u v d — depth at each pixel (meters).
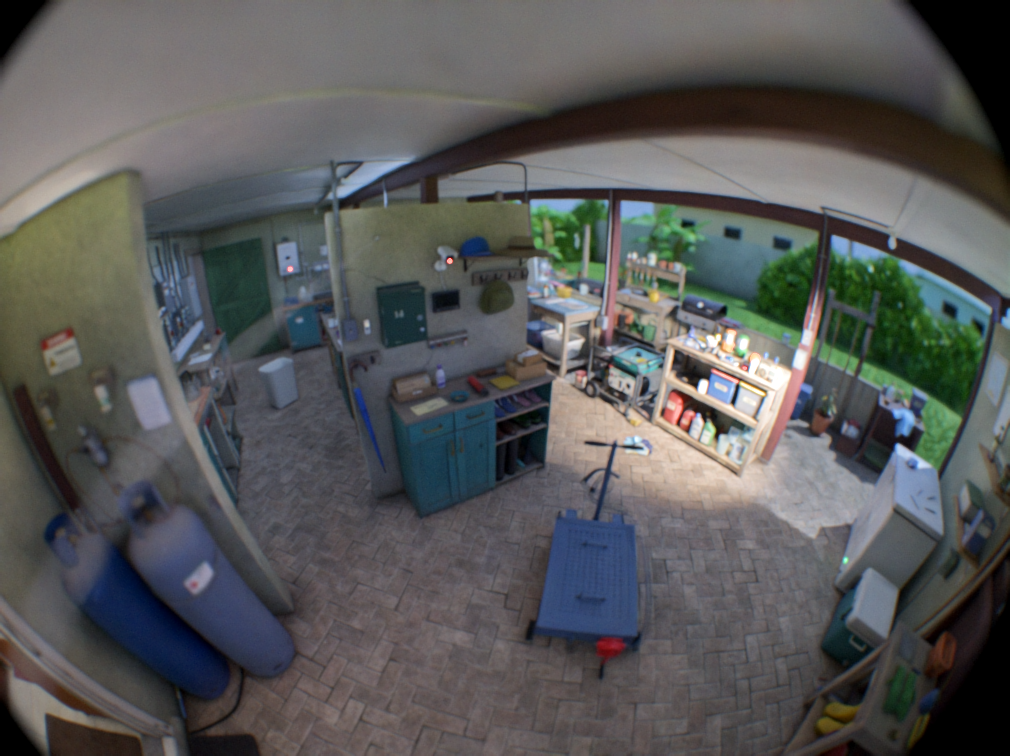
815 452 2.648
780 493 2.275
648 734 0.966
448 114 1.009
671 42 0.376
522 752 0.993
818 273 1.862
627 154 1.553
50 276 0.549
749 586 1.605
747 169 1.238
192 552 0.910
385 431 2.412
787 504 2.150
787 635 1.187
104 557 0.701
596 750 0.950
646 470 2.791
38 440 0.623
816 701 0.635
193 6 0.157
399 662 1.457
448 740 1.062
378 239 1.854
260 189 2.044
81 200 0.541
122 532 0.976
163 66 0.257
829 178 0.815
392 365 2.251
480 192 5.315
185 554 0.877
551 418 3.599
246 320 5.084
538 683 1.338
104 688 0.414
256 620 1.180
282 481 2.732
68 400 0.722
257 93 0.543
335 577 1.932
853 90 0.213
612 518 2.200
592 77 0.630
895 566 0.855
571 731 1.070
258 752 0.794
